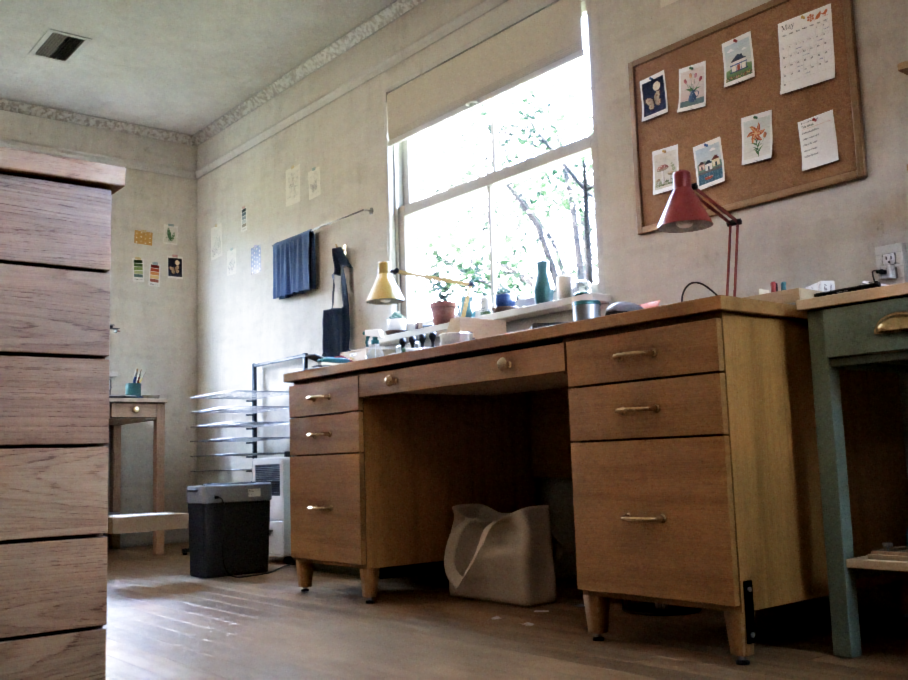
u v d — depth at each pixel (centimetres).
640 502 214.8
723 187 300.0
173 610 298.6
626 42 335.8
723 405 199.8
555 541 306.6
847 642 199.9
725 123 300.7
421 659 212.2
